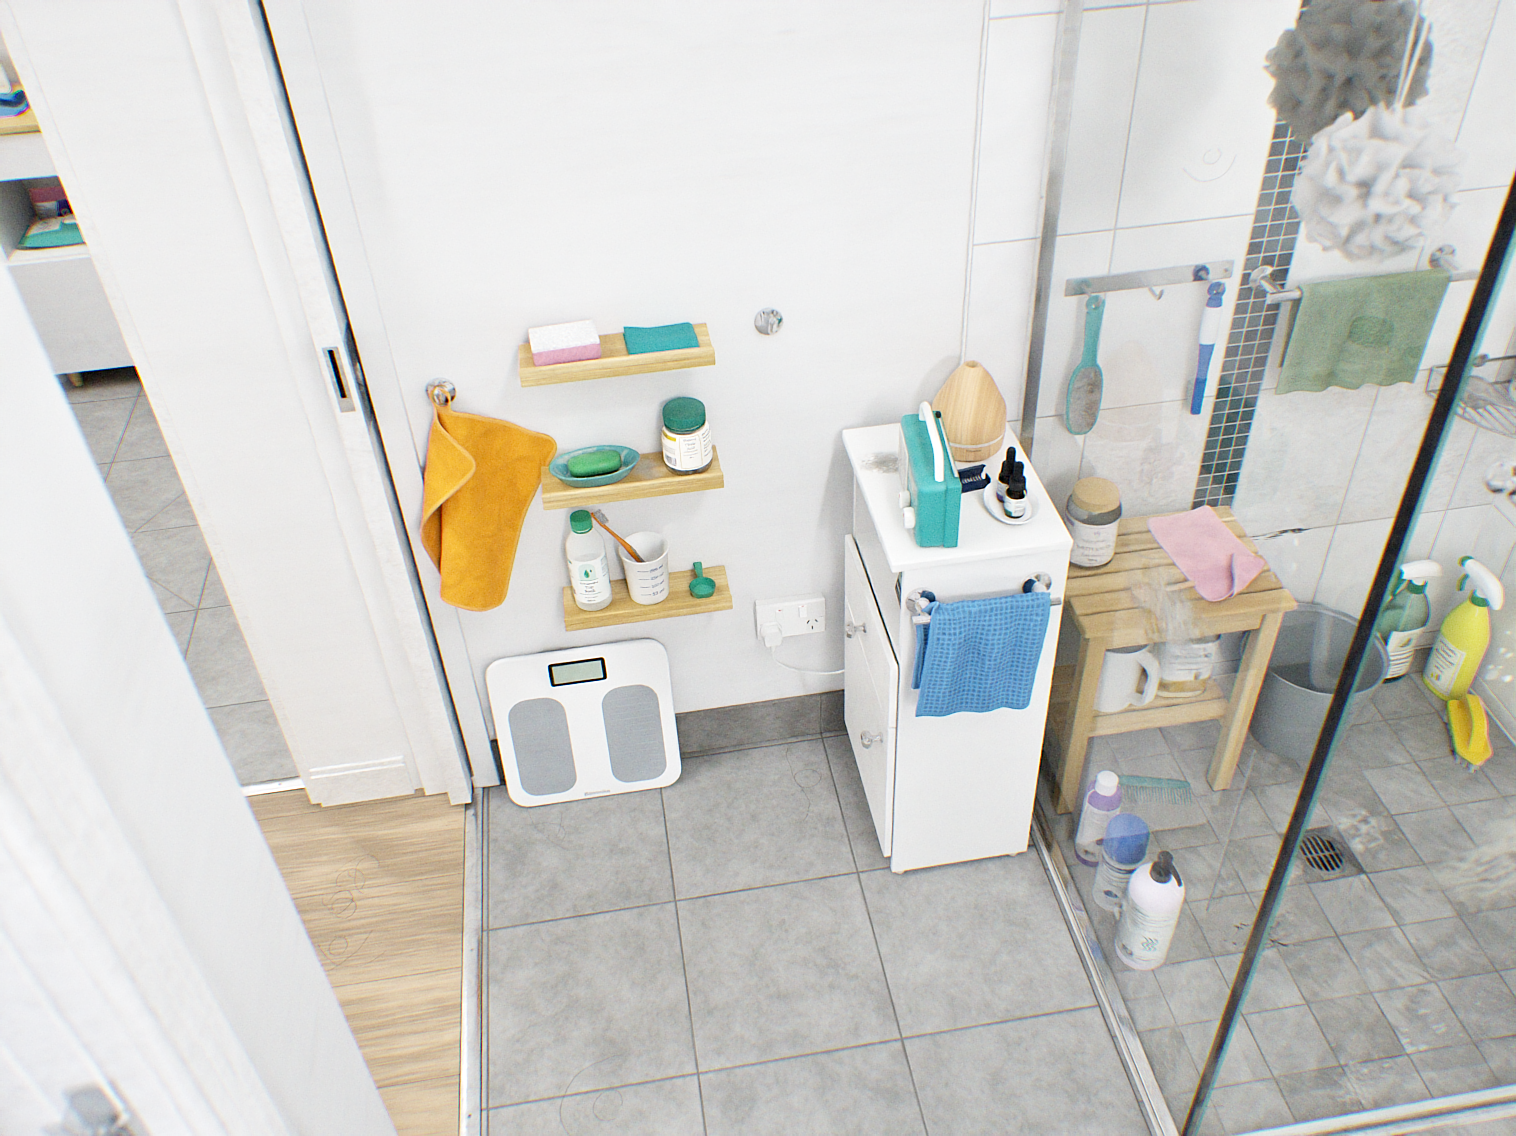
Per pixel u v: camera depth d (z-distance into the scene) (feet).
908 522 5.531
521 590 6.744
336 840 7.285
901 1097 6.003
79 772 1.989
